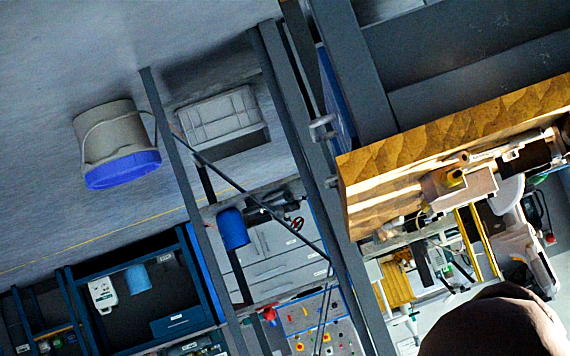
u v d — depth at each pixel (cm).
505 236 224.5
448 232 450.0
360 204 178.7
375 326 388.3
